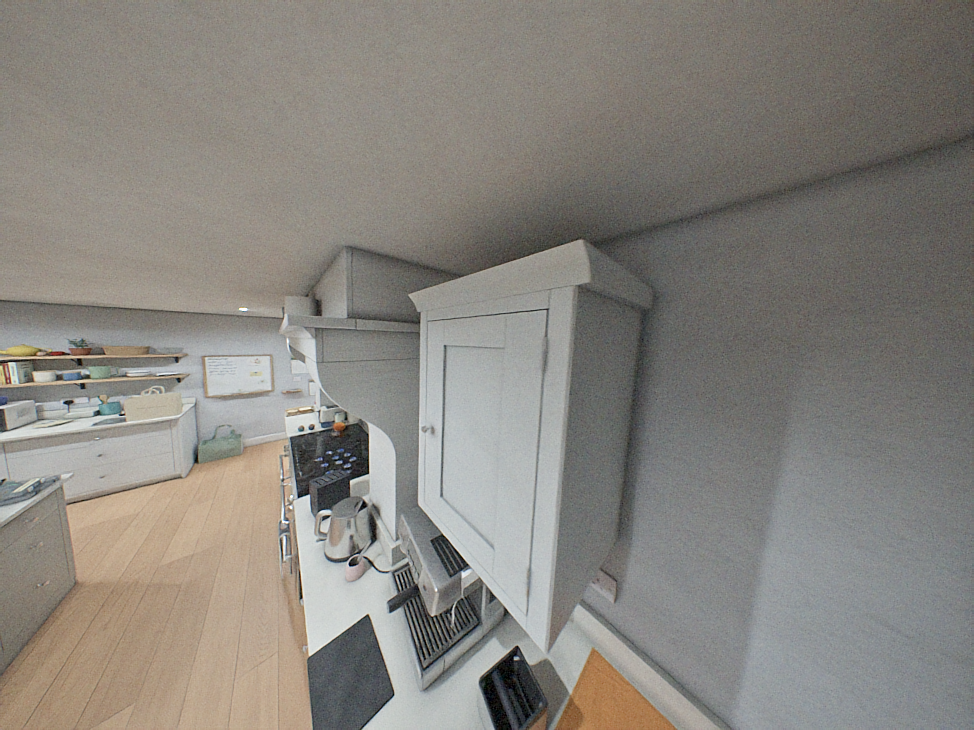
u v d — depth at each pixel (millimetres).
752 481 423
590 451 402
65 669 1027
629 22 188
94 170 373
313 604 714
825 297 360
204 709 926
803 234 373
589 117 267
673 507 511
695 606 489
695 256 469
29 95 256
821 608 373
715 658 469
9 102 265
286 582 1411
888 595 331
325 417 2194
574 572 410
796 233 378
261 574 1455
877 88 231
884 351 326
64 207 486
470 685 553
